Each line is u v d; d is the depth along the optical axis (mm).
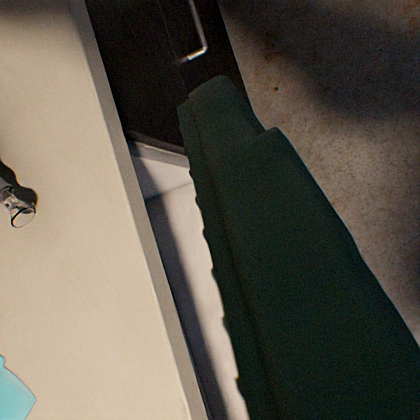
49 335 522
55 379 519
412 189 1260
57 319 520
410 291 1255
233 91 102
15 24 547
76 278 514
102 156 508
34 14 539
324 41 1340
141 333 489
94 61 532
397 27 1282
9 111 546
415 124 1262
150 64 765
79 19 533
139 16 790
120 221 500
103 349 502
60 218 522
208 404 906
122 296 497
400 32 1280
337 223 62
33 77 537
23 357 532
